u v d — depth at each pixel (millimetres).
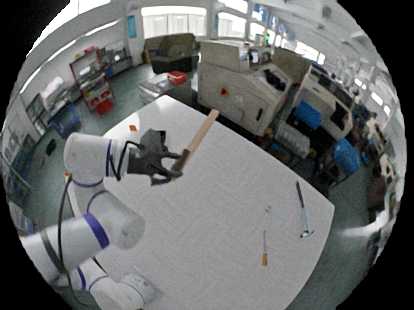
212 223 579
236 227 566
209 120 422
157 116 1013
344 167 1009
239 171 748
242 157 805
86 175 206
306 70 2923
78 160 185
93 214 168
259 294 324
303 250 443
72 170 184
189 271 431
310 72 1331
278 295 291
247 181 712
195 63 3702
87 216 153
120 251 444
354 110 2864
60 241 62
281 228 546
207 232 552
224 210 618
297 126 1923
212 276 417
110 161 230
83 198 201
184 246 507
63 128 1970
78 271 128
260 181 712
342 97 1079
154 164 329
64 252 58
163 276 401
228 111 1329
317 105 1344
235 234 546
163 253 477
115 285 209
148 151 245
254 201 644
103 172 234
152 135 266
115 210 208
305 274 335
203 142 863
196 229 560
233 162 782
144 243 495
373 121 1379
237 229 560
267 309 235
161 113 1036
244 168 760
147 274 395
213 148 838
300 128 1895
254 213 606
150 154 249
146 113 1040
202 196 659
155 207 611
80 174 195
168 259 461
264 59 1176
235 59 888
